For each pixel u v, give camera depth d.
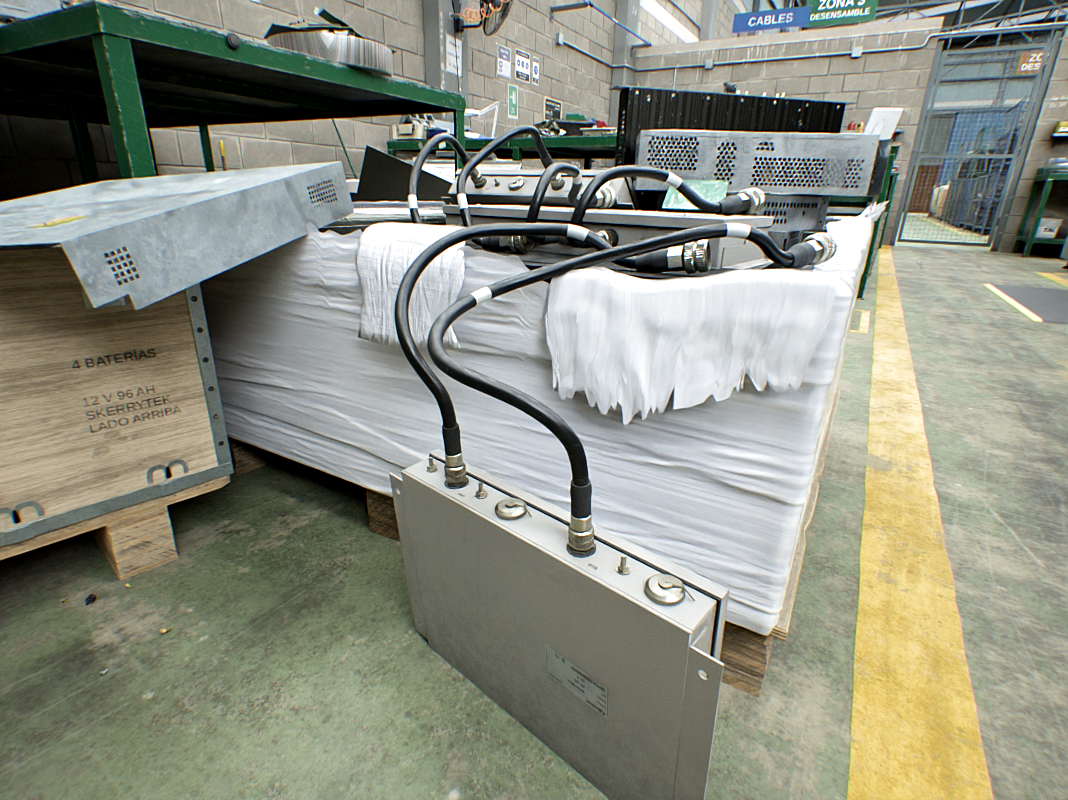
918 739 0.583
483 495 0.531
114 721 0.579
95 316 0.685
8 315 0.626
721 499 0.560
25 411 0.658
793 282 0.463
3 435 0.649
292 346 0.835
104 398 0.713
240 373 0.923
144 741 0.559
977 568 0.861
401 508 0.609
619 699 0.455
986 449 1.282
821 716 0.606
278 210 0.688
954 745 0.578
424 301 0.651
